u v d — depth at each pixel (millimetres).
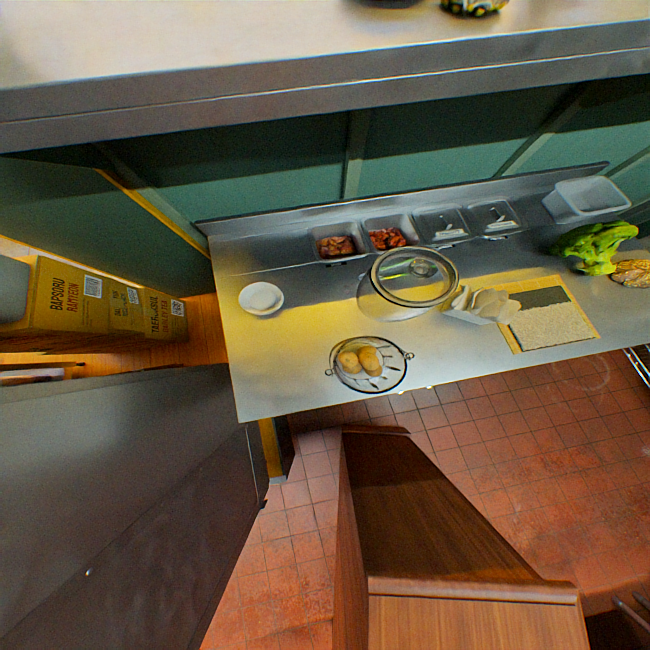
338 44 175
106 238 640
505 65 203
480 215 656
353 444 1030
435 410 1289
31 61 168
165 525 402
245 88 185
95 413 344
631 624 1018
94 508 308
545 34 185
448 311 540
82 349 898
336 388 516
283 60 172
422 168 642
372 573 410
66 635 249
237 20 185
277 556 1091
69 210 522
